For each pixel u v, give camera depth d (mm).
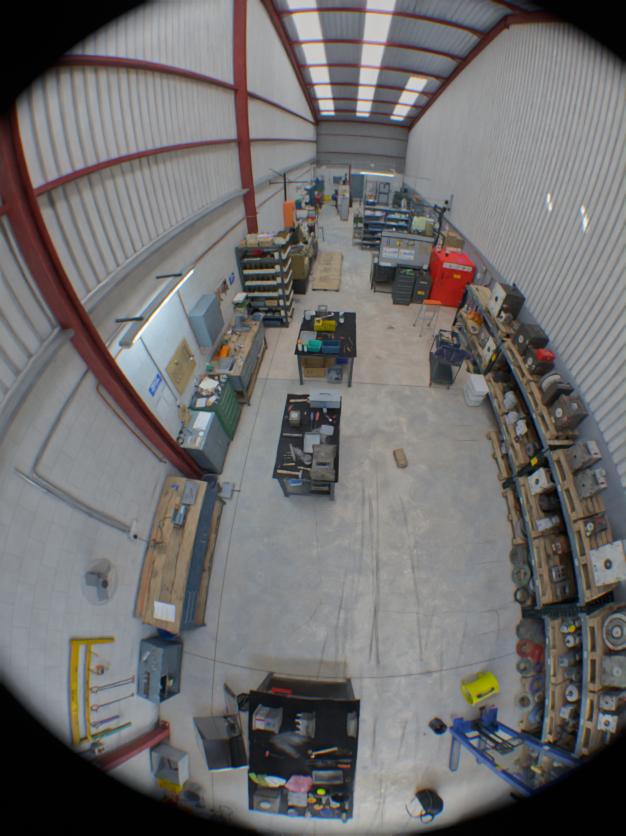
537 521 3128
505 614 2852
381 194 16006
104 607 1655
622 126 1115
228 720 1742
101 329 1994
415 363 6015
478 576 3282
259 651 2593
